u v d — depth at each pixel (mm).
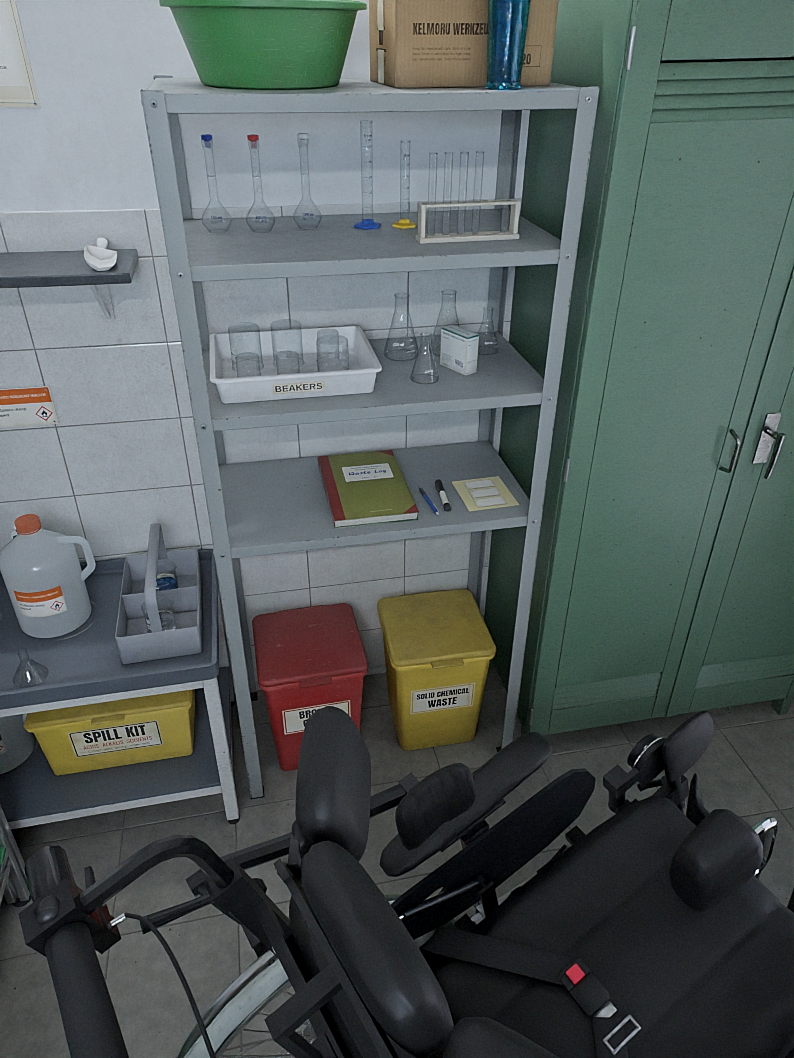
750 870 1199
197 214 1726
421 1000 636
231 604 1802
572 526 1846
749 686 2319
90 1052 681
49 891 793
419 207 1524
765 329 1660
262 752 2324
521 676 2235
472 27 1369
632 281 1538
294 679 2034
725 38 1335
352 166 1741
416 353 1870
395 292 1911
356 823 814
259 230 1632
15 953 1831
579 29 1478
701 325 1623
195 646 1855
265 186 1727
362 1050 773
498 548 2320
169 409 1955
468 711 2272
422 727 2276
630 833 1390
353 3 1306
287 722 2136
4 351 1804
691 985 1201
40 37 1511
